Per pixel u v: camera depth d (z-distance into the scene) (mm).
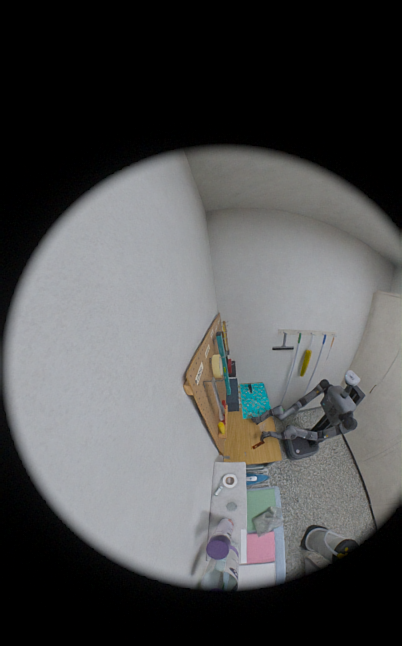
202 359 337
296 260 620
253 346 1139
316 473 904
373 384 731
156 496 84
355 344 975
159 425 143
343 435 1173
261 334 1060
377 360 672
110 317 73
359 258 389
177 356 226
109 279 60
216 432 460
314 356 1151
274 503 405
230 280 795
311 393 907
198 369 293
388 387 508
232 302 905
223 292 858
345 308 763
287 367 1264
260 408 1076
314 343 1057
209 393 397
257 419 884
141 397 118
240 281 795
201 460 287
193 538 93
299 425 1623
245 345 1138
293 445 1189
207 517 207
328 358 1147
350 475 637
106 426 63
